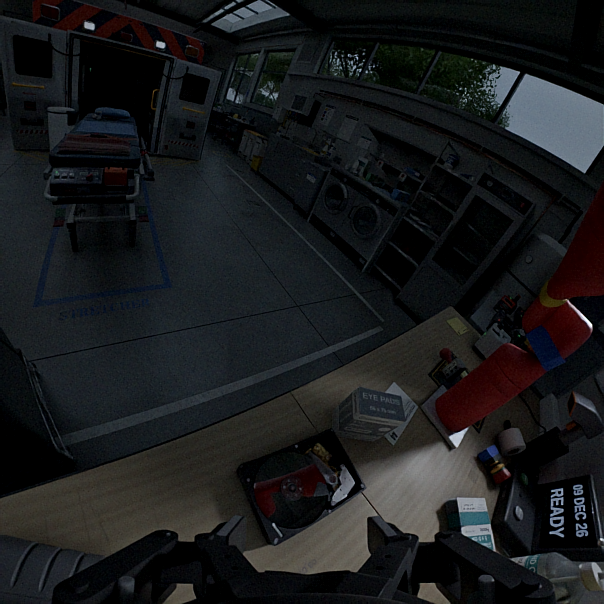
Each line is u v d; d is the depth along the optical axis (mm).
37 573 81
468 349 755
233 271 1941
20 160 1752
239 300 1725
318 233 3309
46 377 756
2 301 820
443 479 349
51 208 1486
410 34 2225
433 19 1856
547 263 1519
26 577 75
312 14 2858
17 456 391
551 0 846
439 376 569
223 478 245
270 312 1768
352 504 275
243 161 5069
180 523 187
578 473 339
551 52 1219
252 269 2068
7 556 77
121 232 1692
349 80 3062
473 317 1016
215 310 1558
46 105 1840
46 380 748
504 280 1868
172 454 239
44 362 790
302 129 4063
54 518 128
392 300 2719
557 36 1094
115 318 1163
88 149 847
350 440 354
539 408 674
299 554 206
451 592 53
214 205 2724
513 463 399
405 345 613
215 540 74
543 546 228
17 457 392
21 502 120
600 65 982
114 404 862
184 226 2136
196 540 71
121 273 1406
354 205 2858
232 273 1916
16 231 1146
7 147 1822
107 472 188
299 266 2425
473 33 1642
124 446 765
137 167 1067
